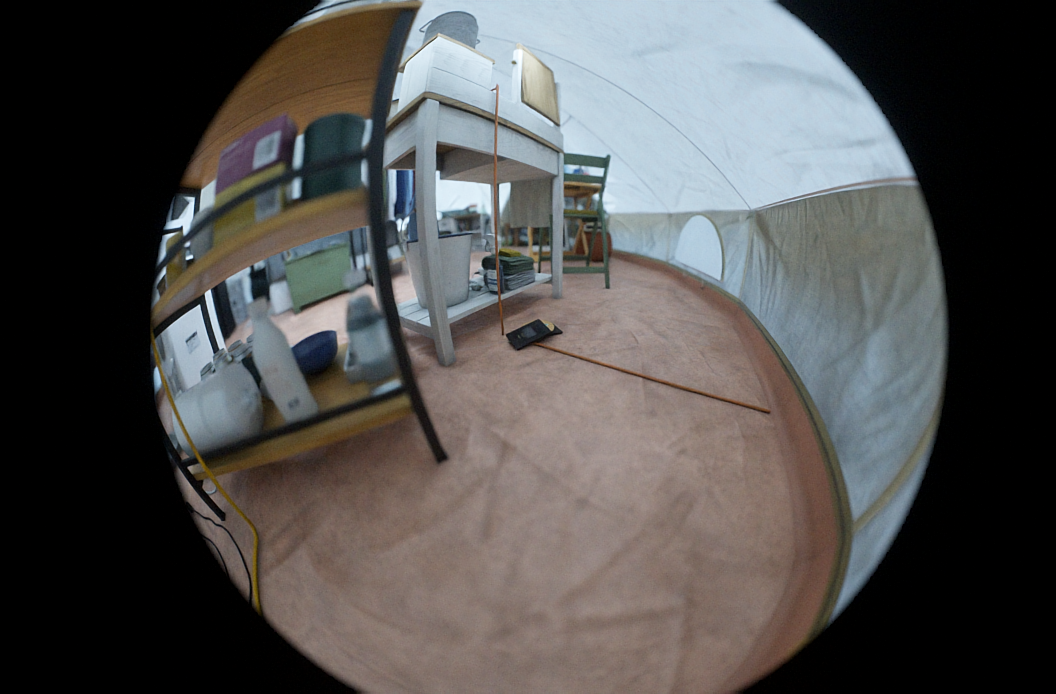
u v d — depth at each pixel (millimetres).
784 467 278
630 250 2546
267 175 92
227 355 174
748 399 488
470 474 352
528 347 766
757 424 403
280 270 1150
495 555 229
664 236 1964
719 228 1094
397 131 429
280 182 101
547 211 1144
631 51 321
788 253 463
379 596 125
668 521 262
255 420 167
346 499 248
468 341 800
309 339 396
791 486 233
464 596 166
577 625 137
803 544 116
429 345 769
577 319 981
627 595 169
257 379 243
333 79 116
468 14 232
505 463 379
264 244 151
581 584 192
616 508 297
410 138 418
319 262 1282
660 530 252
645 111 759
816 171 192
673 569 190
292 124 87
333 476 278
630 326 921
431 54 264
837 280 228
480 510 293
